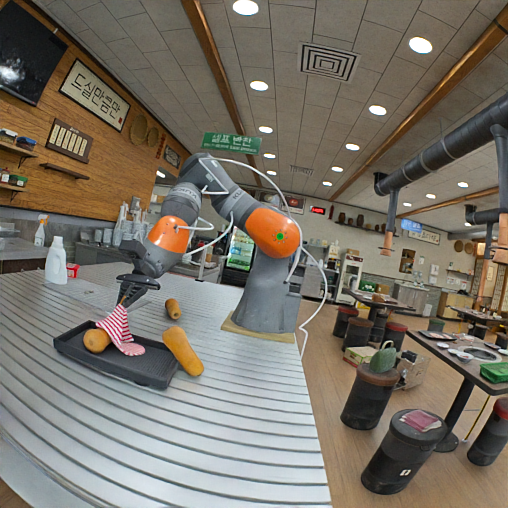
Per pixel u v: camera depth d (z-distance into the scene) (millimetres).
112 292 1165
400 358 2413
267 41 1689
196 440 382
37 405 293
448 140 1952
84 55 1686
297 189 7261
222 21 1464
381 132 2868
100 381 469
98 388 441
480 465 817
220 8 1299
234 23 1484
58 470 183
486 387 792
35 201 1827
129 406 423
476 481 674
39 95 1338
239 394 585
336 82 2110
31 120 1445
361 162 4107
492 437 864
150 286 718
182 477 279
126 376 508
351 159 4101
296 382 697
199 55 1983
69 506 342
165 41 1733
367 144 3350
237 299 1671
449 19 775
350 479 1040
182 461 317
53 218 2176
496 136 1246
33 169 1690
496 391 726
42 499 287
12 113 1184
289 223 1060
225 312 1316
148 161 3860
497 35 575
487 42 709
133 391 480
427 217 6492
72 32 1279
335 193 6576
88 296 999
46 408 300
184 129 4091
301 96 2543
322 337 3968
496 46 714
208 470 311
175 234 830
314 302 6928
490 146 2018
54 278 1000
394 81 1788
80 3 920
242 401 555
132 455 292
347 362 3009
